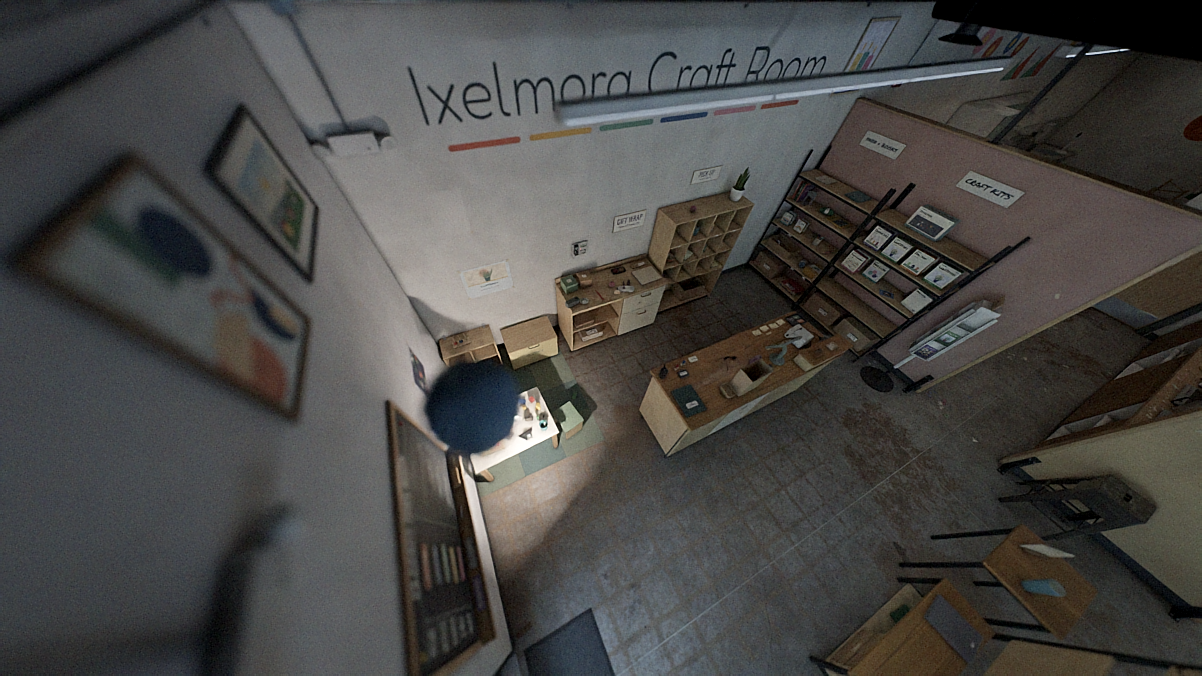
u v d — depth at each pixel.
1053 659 1.879
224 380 0.738
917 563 2.684
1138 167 6.362
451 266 2.905
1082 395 4.049
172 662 0.494
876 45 3.133
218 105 1.107
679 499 3.093
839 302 4.153
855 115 3.641
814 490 3.197
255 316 0.917
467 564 1.931
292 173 1.450
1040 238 2.752
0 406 0.416
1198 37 1.715
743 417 3.664
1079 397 4.028
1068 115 6.697
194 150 0.919
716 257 4.447
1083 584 2.160
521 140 2.365
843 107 3.588
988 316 2.943
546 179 2.680
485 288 3.272
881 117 3.442
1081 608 2.078
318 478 0.953
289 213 1.315
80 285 0.537
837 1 2.609
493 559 2.690
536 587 2.630
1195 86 5.672
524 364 3.920
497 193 2.585
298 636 0.715
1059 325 4.831
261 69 1.549
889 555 2.875
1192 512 2.511
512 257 3.130
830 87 1.687
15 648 0.366
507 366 3.960
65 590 0.416
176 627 0.513
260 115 1.379
